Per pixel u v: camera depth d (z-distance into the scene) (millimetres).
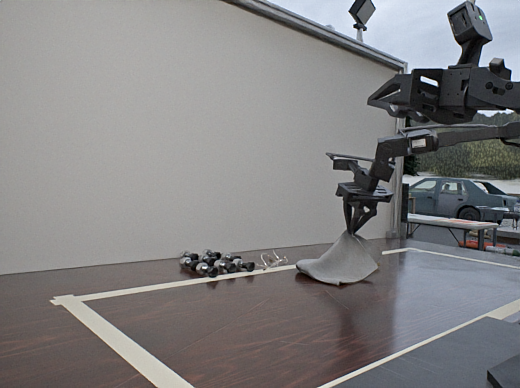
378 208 1685
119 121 968
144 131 1010
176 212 1071
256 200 1251
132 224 993
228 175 1180
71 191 900
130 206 989
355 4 2658
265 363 494
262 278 908
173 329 584
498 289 932
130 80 985
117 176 967
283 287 843
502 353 497
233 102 1188
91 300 690
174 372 458
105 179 949
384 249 1411
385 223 1721
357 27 2740
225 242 1177
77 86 905
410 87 481
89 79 922
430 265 1171
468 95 491
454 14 503
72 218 902
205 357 501
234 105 1191
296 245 1370
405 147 884
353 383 401
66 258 895
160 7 1033
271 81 1285
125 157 979
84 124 916
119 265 953
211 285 827
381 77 1686
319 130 1438
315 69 1419
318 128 1434
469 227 4338
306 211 1400
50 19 868
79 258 913
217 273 893
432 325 664
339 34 1455
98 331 560
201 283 837
